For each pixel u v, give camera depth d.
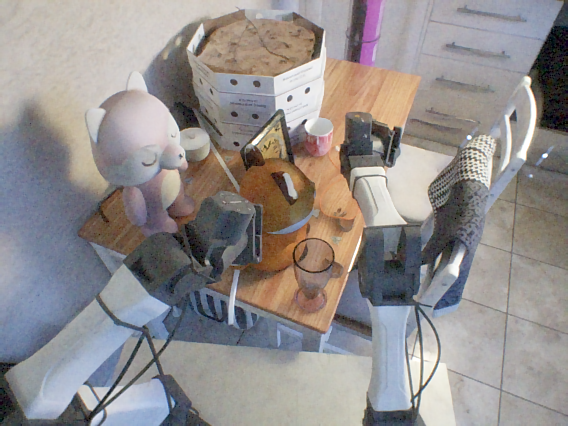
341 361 0.898
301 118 1.187
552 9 1.641
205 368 0.891
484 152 1.032
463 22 1.807
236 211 0.512
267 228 0.857
